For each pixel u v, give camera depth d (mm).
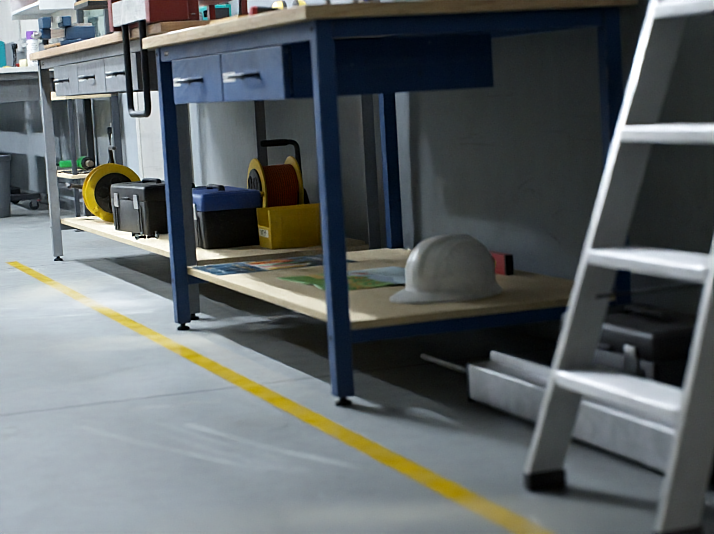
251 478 2906
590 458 2908
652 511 2535
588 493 2666
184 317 4800
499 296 3772
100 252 7443
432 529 2506
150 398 3740
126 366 4209
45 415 3608
